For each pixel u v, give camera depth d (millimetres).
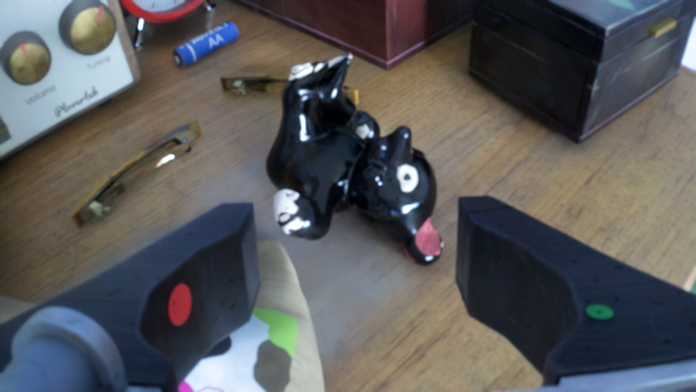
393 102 312
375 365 196
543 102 275
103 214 262
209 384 142
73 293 96
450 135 288
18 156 304
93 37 276
